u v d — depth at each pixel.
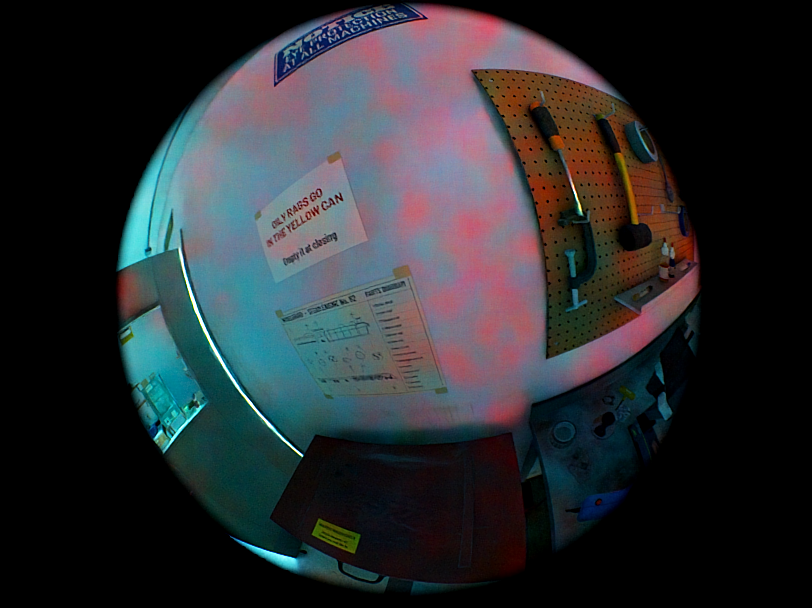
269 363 0.567
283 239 0.376
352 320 0.420
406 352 0.427
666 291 0.136
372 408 0.534
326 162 0.300
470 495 0.275
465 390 0.447
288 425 0.778
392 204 0.319
